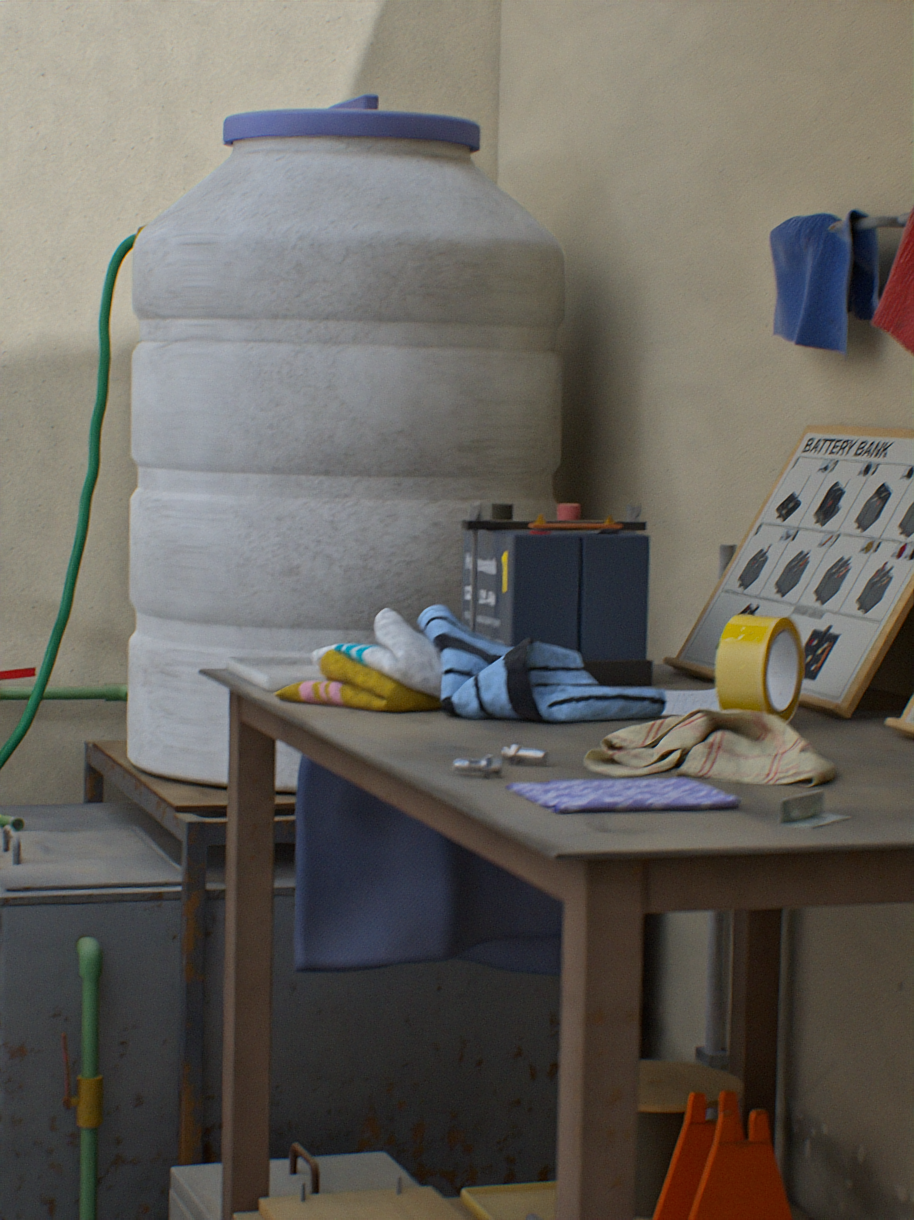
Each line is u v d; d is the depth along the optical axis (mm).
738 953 3158
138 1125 3390
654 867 1896
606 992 1888
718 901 1913
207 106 4093
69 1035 3355
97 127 4047
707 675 2929
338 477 3477
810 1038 3131
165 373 3569
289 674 2897
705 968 3433
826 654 2719
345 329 3462
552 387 3656
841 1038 3052
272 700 2699
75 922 3345
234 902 2950
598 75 3795
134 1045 3380
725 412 3364
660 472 3575
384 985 3471
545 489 3683
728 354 3355
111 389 4086
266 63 4115
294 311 3459
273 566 3488
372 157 3557
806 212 3133
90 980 3301
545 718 2548
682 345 3500
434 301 3474
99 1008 3363
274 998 3429
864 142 2987
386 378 3463
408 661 2600
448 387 3493
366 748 2358
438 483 3509
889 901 1953
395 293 3457
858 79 3000
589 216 3833
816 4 3105
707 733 2319
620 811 2036
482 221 3532
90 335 4070
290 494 3485
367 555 3478
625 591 2891
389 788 2369
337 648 2673
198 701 3551
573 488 3901
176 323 3563
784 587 2892
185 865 3352
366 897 3098
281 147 3591
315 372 3458
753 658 2543
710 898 1911
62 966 3345
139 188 4073
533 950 3219
